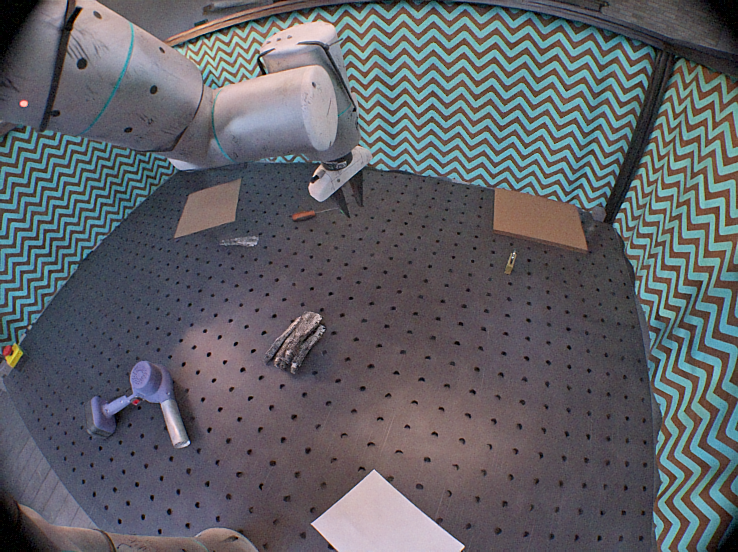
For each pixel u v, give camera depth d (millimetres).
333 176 499
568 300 688
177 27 2125
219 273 814
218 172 1238
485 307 694
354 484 463
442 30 693
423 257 809
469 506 422
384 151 1060
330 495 450
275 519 418
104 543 158
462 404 549
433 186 1032
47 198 715
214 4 2257
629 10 2705
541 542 356
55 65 93
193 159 304
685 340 424
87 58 110
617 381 532
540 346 614
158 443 497
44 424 479
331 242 867
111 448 473
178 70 194
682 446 341
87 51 107
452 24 670
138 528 368
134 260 888
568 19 517
